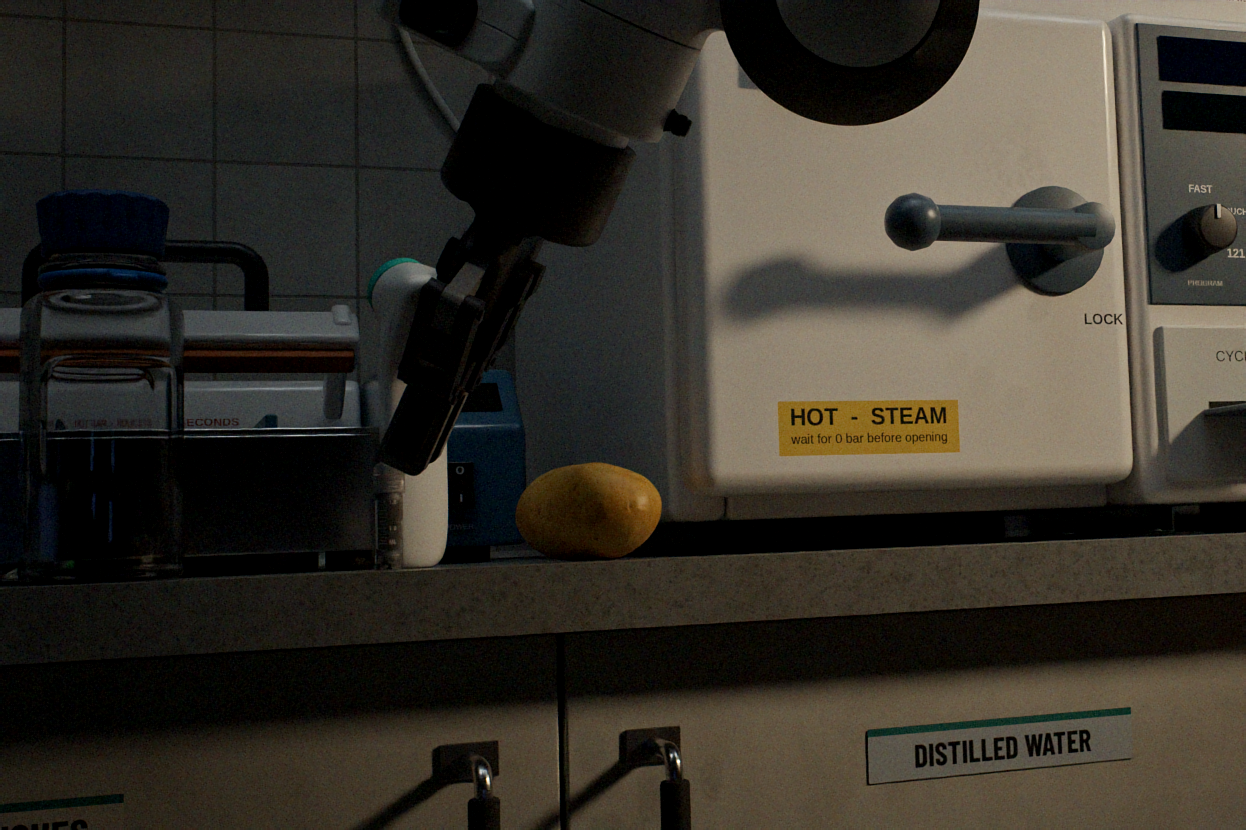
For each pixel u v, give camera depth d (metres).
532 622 0.801
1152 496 1.013
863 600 0.863
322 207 1.372
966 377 0.974
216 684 0.775
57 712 0.750
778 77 0.707
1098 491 1.048
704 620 0.832
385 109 1.399
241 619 0.754
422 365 0.792
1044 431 0.989
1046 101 1.011
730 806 0.858
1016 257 0.990
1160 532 1.336
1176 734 0.956
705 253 0.925
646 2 0.766
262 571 0.923
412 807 0.801
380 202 1.390
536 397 1.281
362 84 1.394
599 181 0.795
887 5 0.688
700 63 0.934
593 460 1.114
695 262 0.925
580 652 0.838
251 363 1.085
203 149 1.343
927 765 0.898
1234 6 1.122
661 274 0.966
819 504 0.981
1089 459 0.998
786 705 0.874
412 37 1.413
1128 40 1.038
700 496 0.955
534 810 0.822
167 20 1.343
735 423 0.920
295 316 1.105
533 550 1.407
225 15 1.360
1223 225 1.025
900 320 0.962
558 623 0.805
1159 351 1.022
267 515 0.889
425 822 0.803
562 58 0.764
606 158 0.791
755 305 0.931
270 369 1.092
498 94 0.790
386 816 0.797
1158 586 0.927
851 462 0.943
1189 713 0.960
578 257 1.155
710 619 0.833
